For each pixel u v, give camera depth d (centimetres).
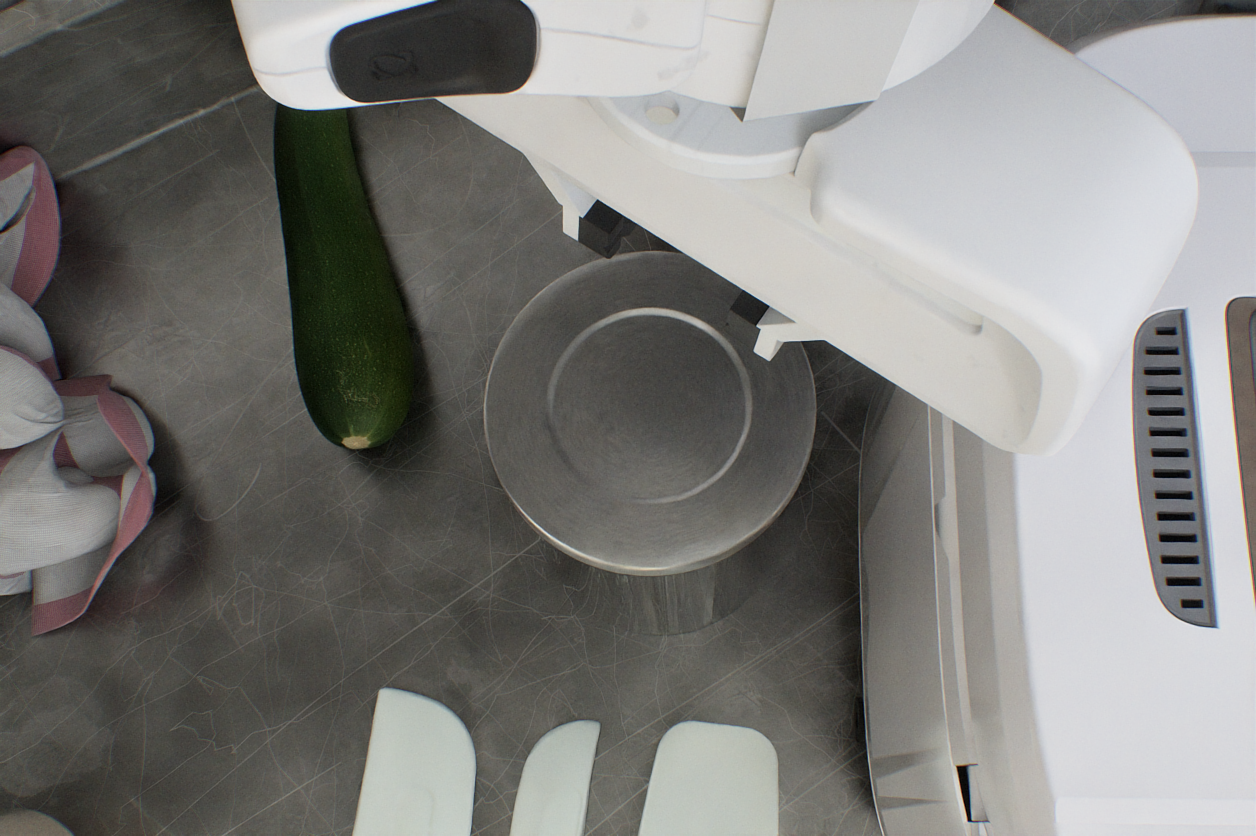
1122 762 29.9
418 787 59.5
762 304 35.3
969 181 25.0
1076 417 27.3
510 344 46.6
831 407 64.3
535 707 61.1
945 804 37.7
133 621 62.9
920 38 21.1
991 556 32.2
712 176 26.4
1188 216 26.5
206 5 63.0
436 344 65.9
